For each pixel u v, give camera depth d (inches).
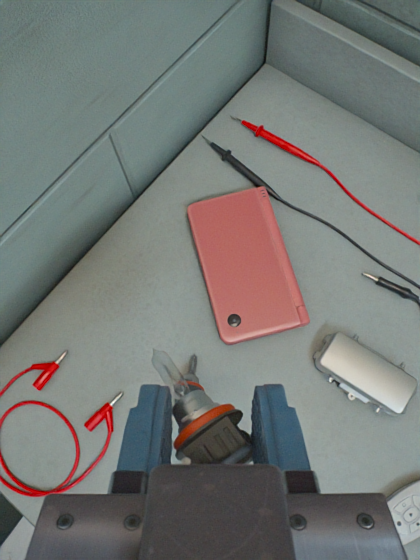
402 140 20.94
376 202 20.23
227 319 18.07
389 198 20.25
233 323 18.01
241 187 20.82
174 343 18.74
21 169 14.29
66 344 18.97
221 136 21.74
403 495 15.97
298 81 22.45
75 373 18.57
